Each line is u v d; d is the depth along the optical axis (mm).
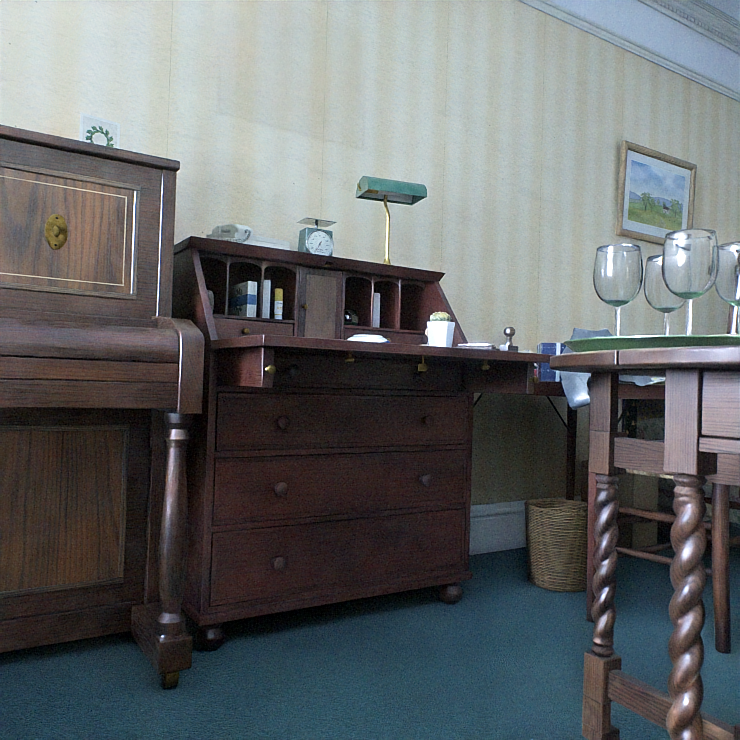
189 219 2048
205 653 1611
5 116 1783
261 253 1877
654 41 3284
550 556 2195
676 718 803
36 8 1822
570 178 2961
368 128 2395
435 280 2219
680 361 733
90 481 1571
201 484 1624
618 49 3138
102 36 1913
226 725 1280
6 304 1463
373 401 1855
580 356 892
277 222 2205
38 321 1308
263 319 1932
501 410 2740
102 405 1324
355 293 2224
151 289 1630
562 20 2929
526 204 2816
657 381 2382
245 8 2145
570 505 2388
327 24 2306
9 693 1380
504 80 2749
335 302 2057
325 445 1772
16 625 1487
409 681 1494
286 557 1714
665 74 3332
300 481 1735
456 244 2613
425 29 2532
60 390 1283
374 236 2409
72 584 1547
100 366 1322
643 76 3238
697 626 799
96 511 1578
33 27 1818
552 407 2901
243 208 2142
